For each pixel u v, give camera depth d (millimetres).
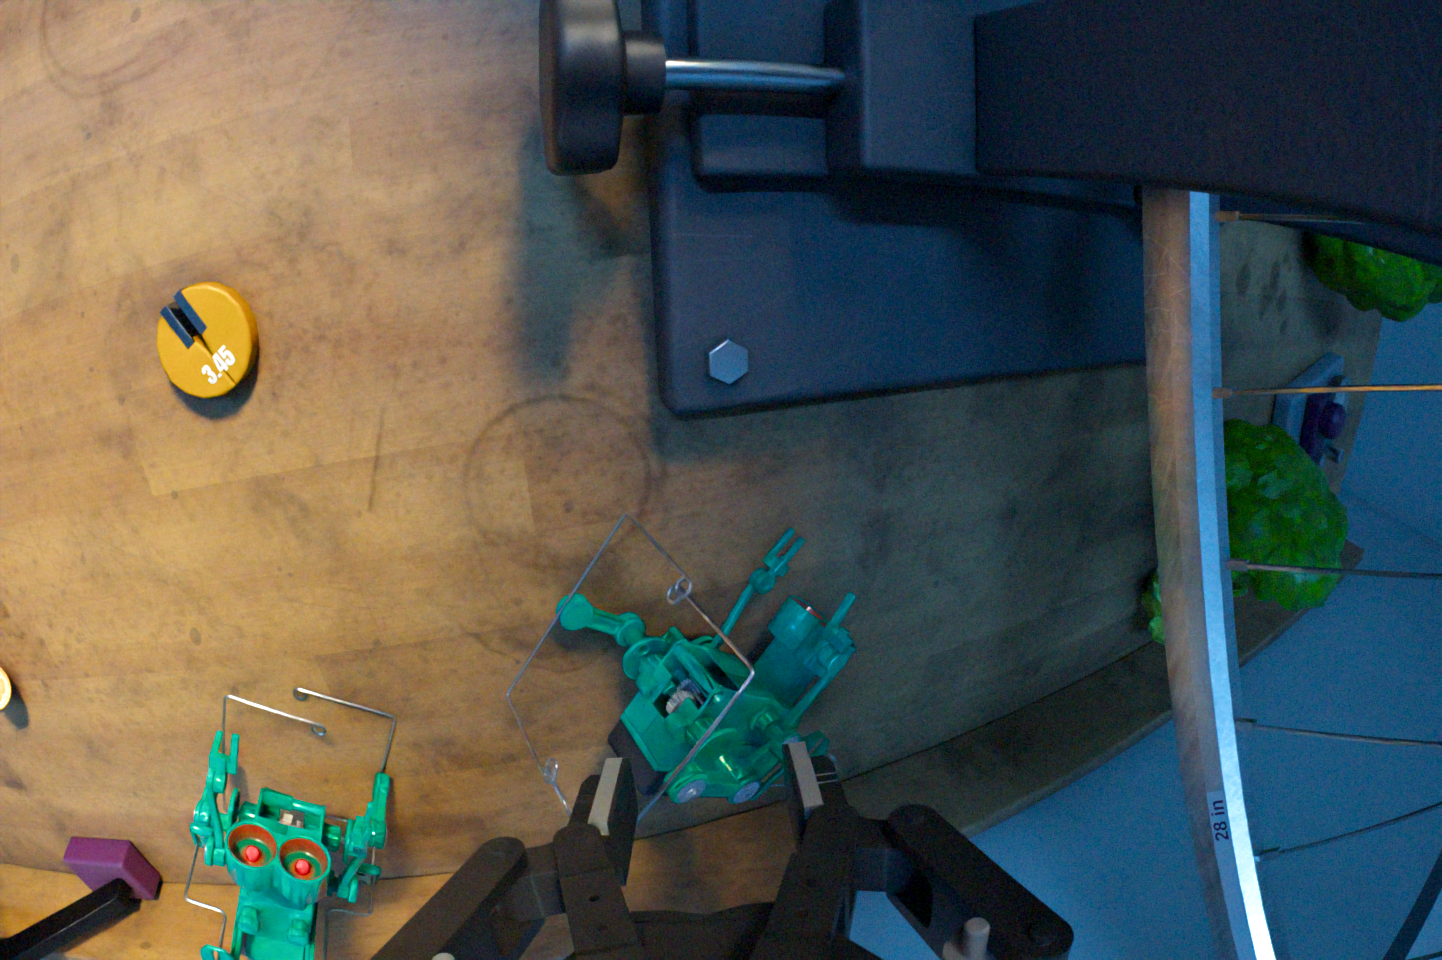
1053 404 301
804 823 143
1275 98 75
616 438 237
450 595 241
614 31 118
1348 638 421
